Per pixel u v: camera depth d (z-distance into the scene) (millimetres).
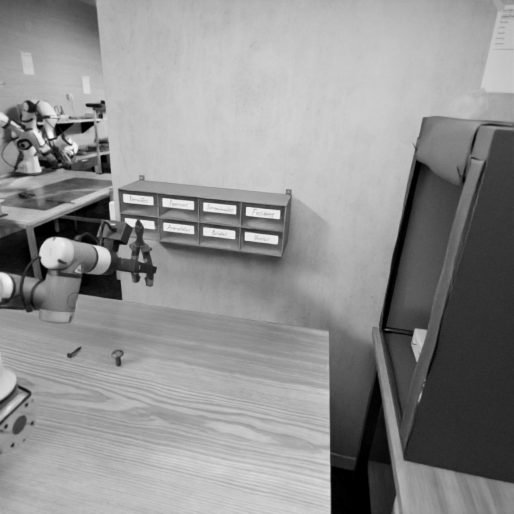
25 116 3272
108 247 866
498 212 606
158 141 1300
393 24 1039
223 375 973
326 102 1144
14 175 3451
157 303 1545
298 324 1440
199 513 648
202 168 1301
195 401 886
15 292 722
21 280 724
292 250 1338
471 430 760
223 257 1406
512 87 1032
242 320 1219
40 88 4220
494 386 715
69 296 725
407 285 1218
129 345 1070
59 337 1088
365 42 1068
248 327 1184
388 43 1057
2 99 3757
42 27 4142
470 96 1061
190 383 940
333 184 1226
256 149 1239
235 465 736
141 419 829
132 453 750
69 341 1073
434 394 749
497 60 1017
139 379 945
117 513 642
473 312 673
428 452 802
